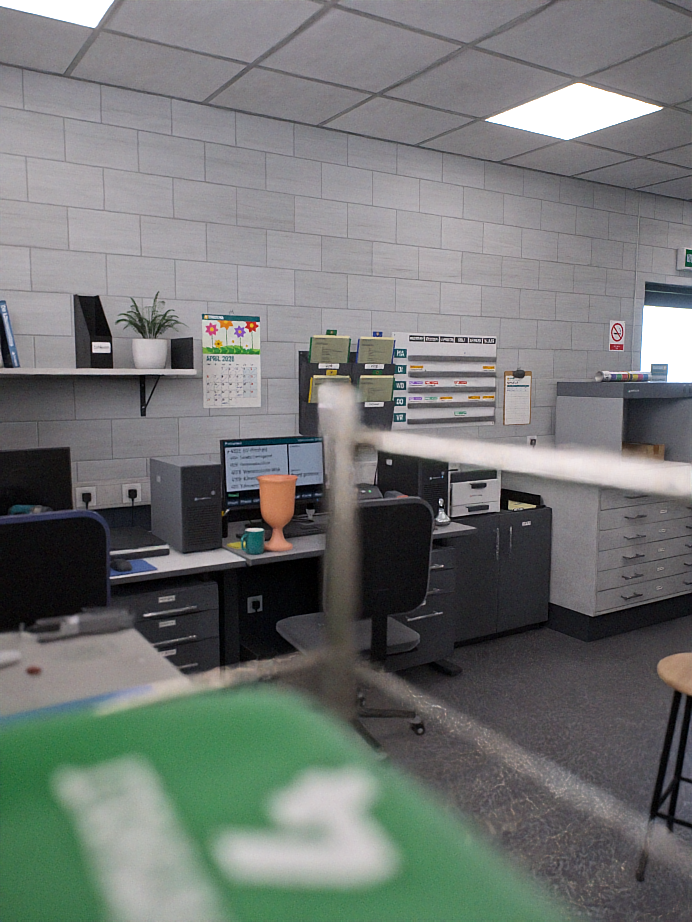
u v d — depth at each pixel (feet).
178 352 11.249
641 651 13.395
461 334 14.530
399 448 1.752
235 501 11.380
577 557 13.849
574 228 15.846
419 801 1.131
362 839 1.033
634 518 13.745
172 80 10.514
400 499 8.986
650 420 16.519
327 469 1.874
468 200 14.293
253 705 1.359
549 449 16.116
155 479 10.780
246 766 1.205
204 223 11.634
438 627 11.821
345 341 12.804
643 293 17.213
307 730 1.322
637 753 9.797
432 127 12.479
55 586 8.106
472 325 14.652
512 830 8.136
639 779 9.170
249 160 11.916
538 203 15.239
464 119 12.078
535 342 15.583
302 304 12.664
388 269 13.499
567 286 15.909
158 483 10.685
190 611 9.599
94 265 10.842
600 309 16.514
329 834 1.049
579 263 16.028
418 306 13.928
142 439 11.464
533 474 1.412
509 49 9.463
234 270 11.969
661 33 9.001
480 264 14.604
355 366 13.042
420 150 13.604
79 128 10.552
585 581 13.725
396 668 11.460
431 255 13.967
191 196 11.485
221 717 1.308
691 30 8.920
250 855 1.005
